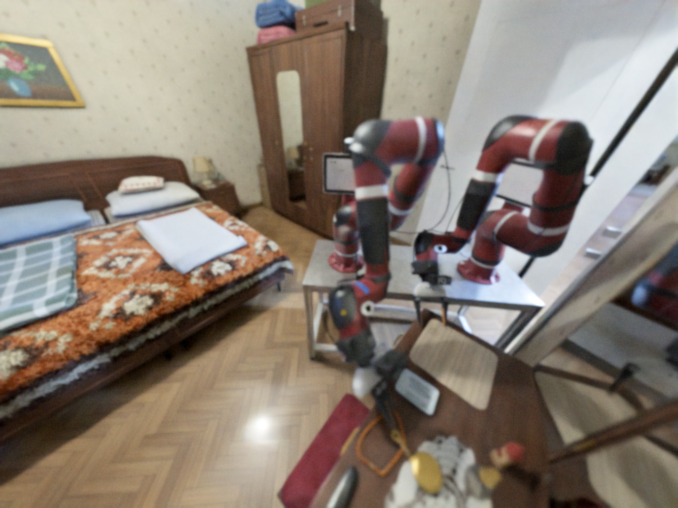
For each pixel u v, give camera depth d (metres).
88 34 1.745
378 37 1.793
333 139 1.962
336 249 1.087
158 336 1.205
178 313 1.239
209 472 0.962
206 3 2.175
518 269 1.752
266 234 2.784
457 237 0.818
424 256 0.822
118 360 1.099
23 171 1.745
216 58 2.406
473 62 1.410
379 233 0.553
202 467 0.975
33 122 1.720
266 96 2.332
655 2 0.956
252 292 1.622
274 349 1.462
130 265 1.383
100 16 1.753
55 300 1.033
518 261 1.728
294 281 2.044
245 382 1.281
